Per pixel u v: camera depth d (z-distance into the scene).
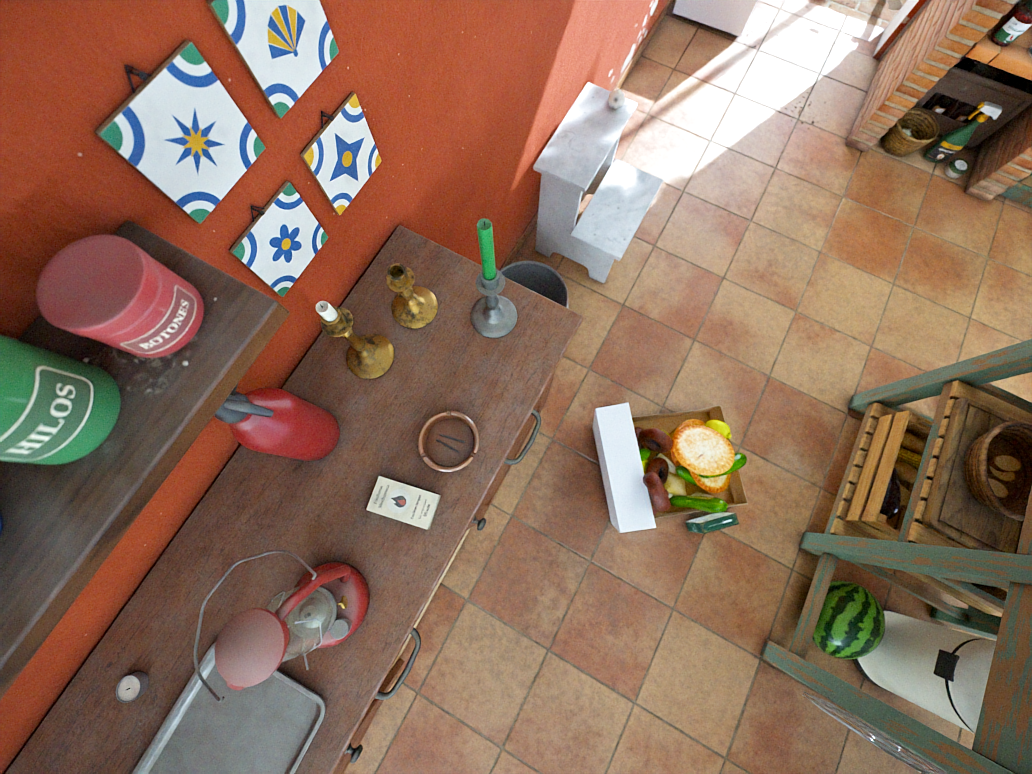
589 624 1.472
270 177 0.578
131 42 0.384
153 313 0.363
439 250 0.889
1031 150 1.688
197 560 0.731
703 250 1.855
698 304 1.788
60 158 0.378
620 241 1.581
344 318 0.664
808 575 1.513
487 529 1.553
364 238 0.831
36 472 0.377
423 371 0.820
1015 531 1.121
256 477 0.768
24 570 0.356
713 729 1.392
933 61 1.609
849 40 2.173
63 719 0.670
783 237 1.872
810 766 1.365
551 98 1.357
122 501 0.371
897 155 1.976
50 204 0.387
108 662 0.691
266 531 0.744
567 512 1.569
